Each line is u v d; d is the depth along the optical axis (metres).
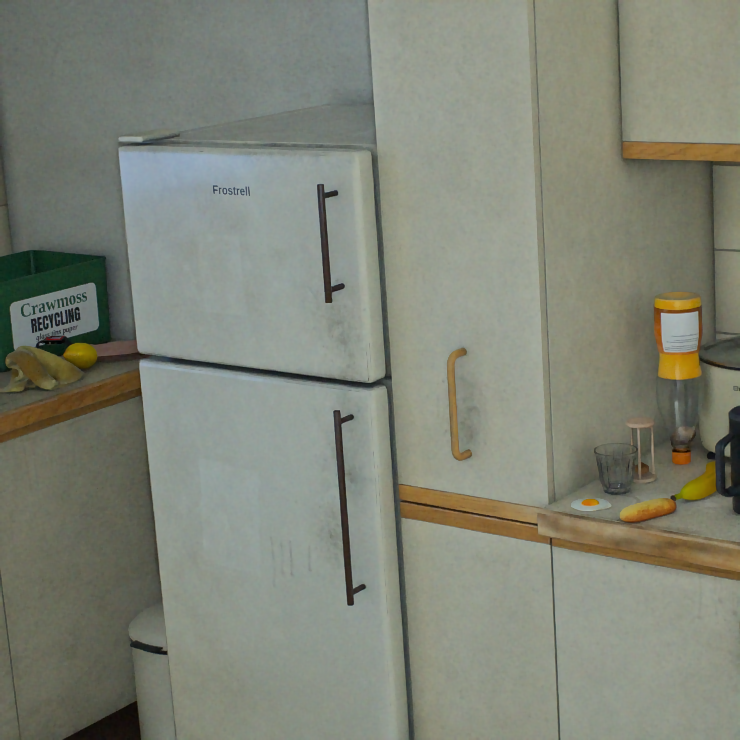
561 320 2.768
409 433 2.934
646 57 2.798
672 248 3.034
